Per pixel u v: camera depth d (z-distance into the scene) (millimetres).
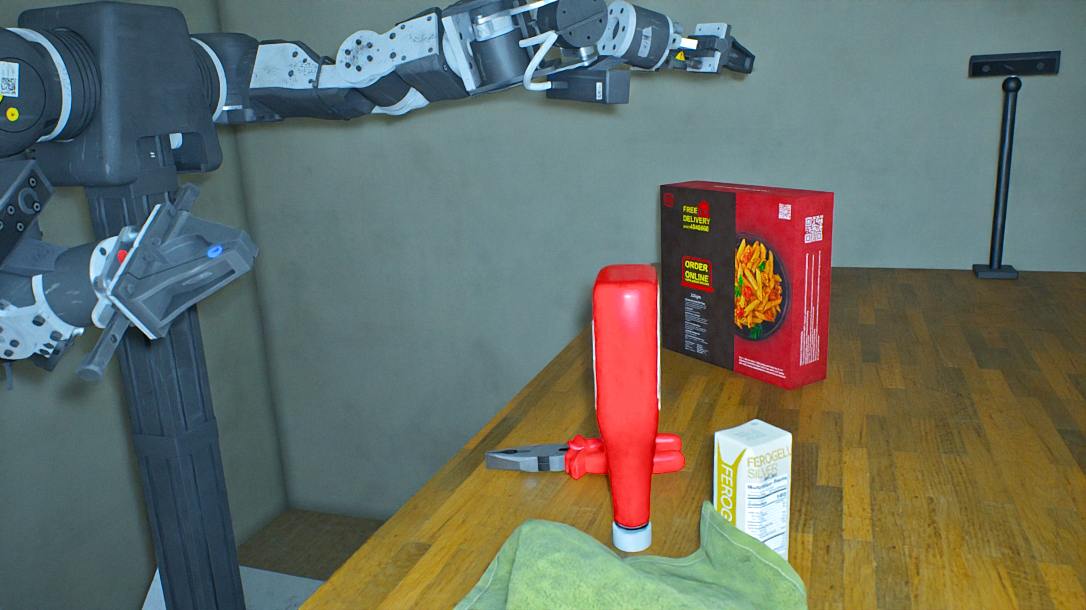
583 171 1893
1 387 1570
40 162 785
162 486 909
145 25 784
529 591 475
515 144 1928
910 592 553
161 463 901
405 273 2111
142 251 543
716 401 902
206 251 538
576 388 962
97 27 748
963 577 567
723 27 796
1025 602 537
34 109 693
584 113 1858
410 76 830
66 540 1720
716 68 805
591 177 1891
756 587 544
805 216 880
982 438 778
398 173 2044
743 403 892
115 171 763
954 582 562
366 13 1961
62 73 717
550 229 1955
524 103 1896
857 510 661
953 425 810
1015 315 1158
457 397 2158
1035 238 1636
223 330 2148
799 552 607
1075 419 809
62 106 723
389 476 2295
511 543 563
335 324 2220
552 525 536
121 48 760
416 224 2065
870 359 1009
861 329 1130
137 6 779
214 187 2096
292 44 891
